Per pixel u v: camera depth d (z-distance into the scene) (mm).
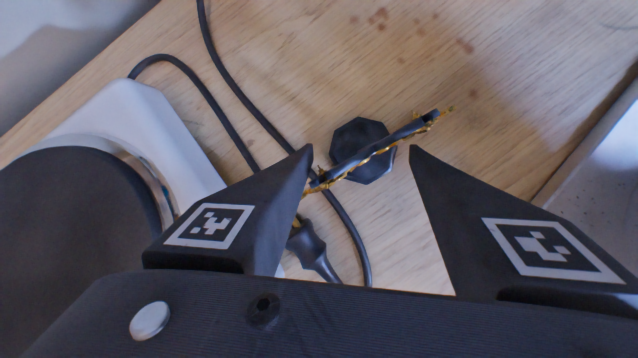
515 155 209
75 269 164
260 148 236
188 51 253
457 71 220
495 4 221
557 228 62
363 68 231
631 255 179
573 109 207
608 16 210
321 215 224
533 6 217
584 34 211
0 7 199
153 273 52
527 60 214
